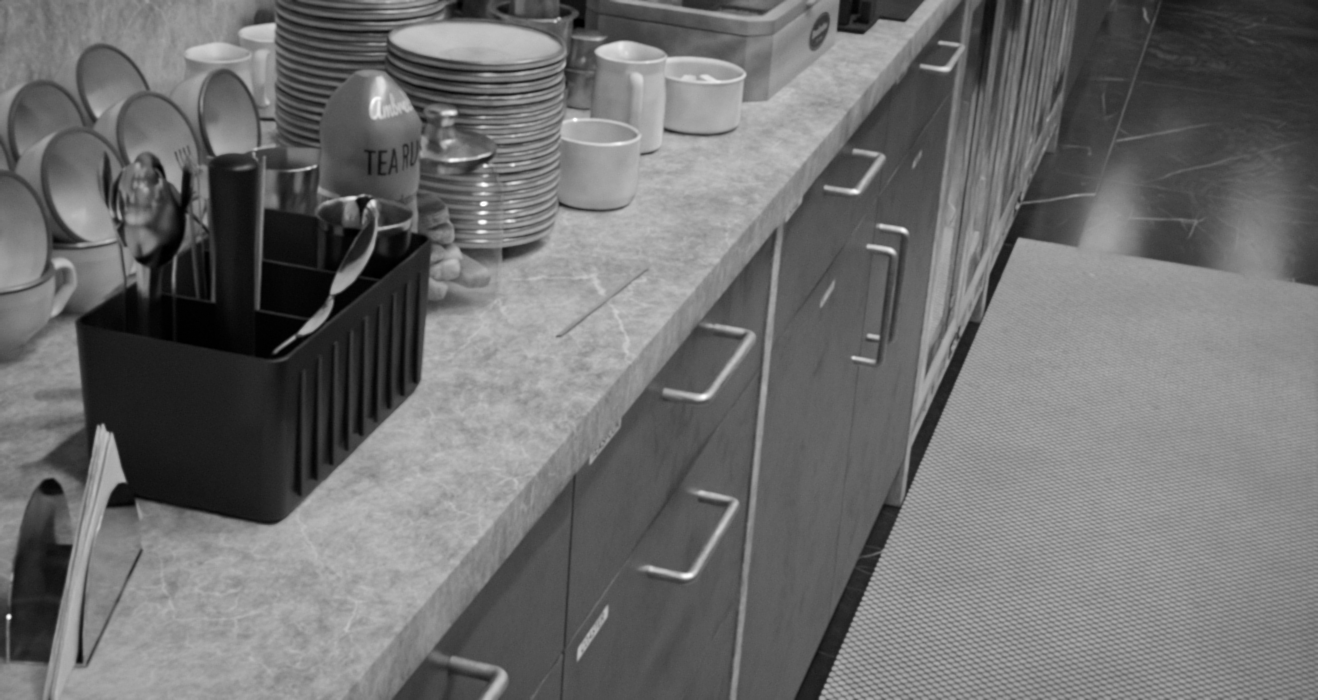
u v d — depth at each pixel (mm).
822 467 2547
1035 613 3124
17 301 1362
